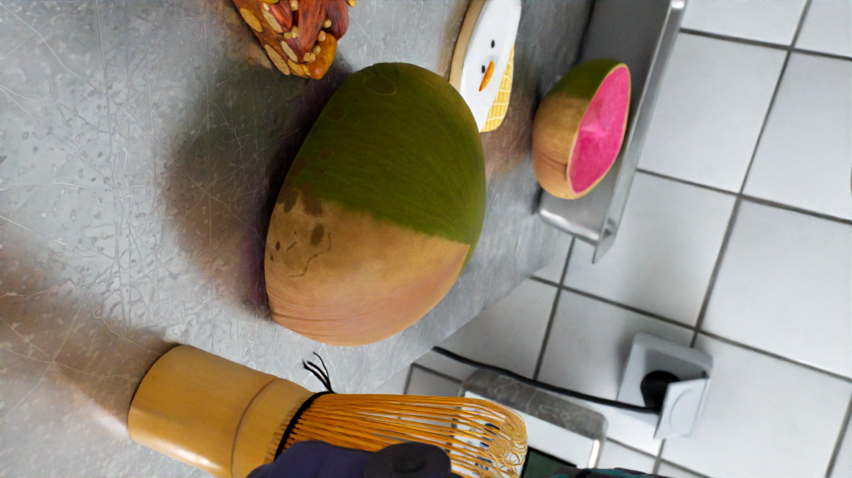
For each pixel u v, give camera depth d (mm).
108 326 191
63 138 161
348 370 352
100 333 189
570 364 877
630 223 840
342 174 230
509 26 402
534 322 887
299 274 235
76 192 169
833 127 770
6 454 174
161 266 203
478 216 265
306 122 251
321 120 243
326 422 194
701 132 809
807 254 786
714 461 834
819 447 800
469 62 360
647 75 610
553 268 873
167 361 212
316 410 198
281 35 205
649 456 858
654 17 618
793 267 792
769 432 814
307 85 245
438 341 490
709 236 815
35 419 179
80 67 160
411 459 93
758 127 791
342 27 226
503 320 899
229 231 227
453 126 248
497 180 516
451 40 356
